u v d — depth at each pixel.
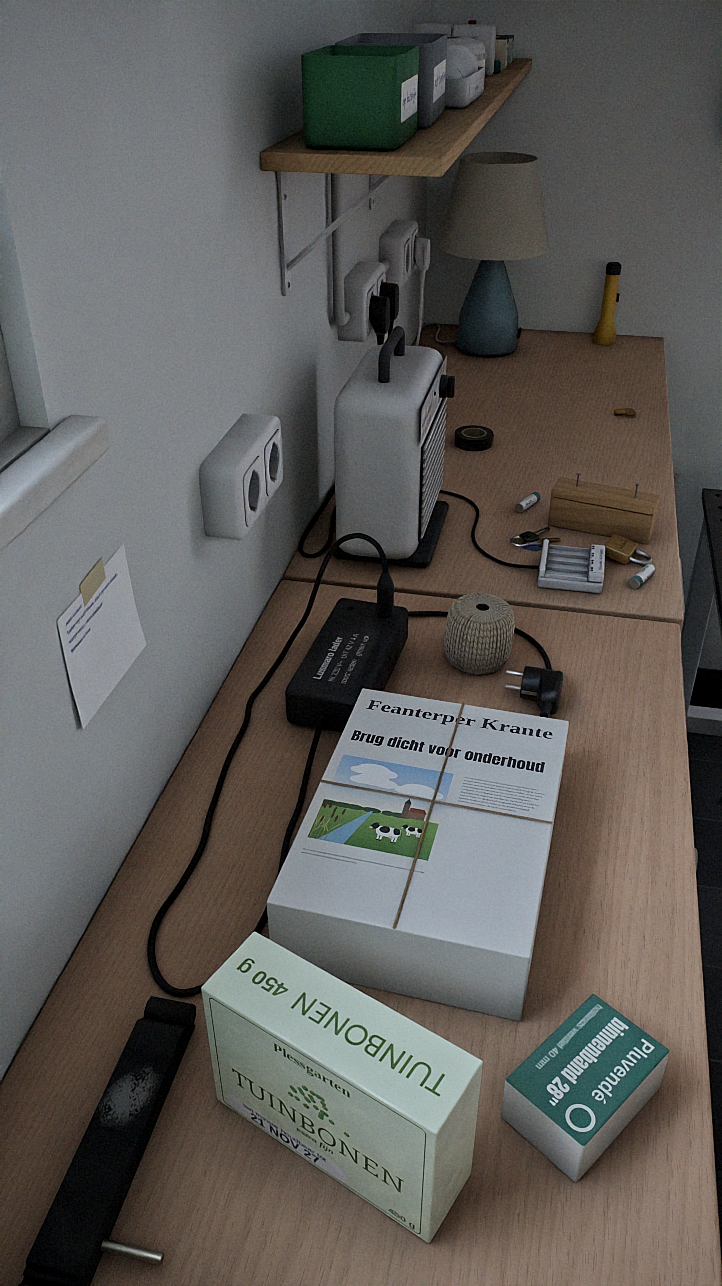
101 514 0.791
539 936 0.840
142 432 0.848
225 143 0.953
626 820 0.950
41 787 0.748
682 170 1.945
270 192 1.098
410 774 0.893
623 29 1.842
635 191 1.983
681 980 0.803
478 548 1.373
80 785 0.812
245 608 1.189
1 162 0.605
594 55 1.874
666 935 0.840
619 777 1.000
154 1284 0.623
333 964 0.795
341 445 1.243
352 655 1.086
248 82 0.993
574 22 1.852
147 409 0.852
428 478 1.300
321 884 0.789
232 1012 0.643
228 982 0.655
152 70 0.786
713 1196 0.665
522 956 0.732
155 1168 0.682
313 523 1.435
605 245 2.048
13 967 0.739
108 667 0.827
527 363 1.990
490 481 1.553
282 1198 0.665
